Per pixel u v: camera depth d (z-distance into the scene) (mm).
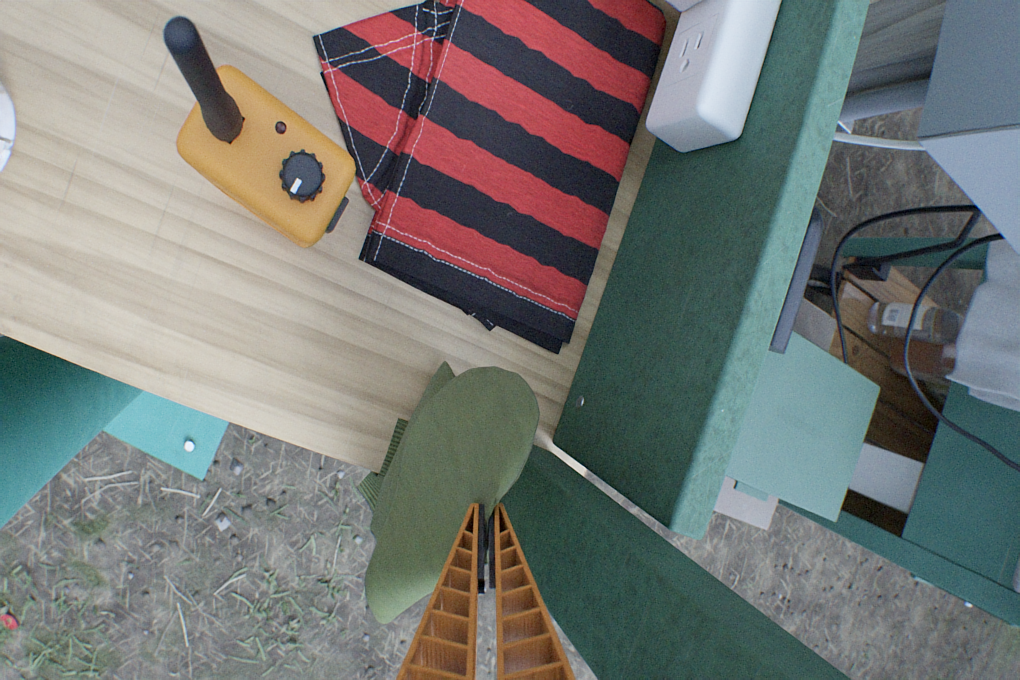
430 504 230
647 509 273
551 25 335
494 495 198
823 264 1621
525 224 344
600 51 347
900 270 1740
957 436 998
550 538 267
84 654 1101
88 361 284
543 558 267
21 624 1053
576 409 359
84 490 1072
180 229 292
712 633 169
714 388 258
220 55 288
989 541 890
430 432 249
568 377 376
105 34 268
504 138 334
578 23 340
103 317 284
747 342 257
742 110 288
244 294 306
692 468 256
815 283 1524
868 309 1368
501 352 359
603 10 344
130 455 1095
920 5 596
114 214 280
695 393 268
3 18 250
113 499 1092
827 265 1627
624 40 350
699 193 312
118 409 678
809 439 814
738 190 283
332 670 1283
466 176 329
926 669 2092
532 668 131
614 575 219
